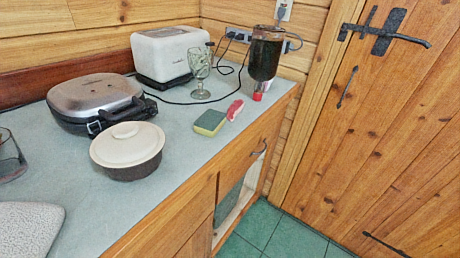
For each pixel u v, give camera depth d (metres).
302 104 0.964
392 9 0.636
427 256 0.947
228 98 0.764
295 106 1.012
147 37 0.674
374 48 0.707
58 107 0.475
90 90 0.519
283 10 0.817
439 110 0.684
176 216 0.470
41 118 0.574
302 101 0.957
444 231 0.852
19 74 0.586
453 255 0.875
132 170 0.396
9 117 0.565
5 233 0.287
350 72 0.786
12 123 0.547
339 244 1.247
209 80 0.878
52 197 0.387
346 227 1.149
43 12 0.588
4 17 0.531
